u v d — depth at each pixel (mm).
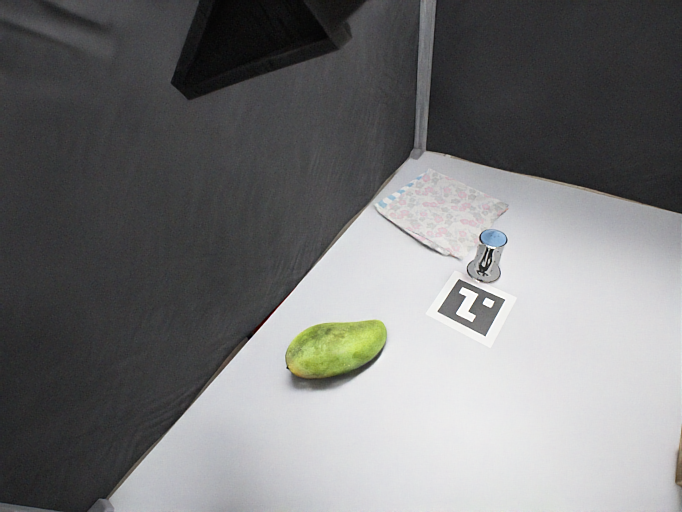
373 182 694
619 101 537
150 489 421
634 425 397
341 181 603
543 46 542
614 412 408
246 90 368
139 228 334
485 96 643
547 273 544
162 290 382
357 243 639
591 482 369
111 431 393
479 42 592
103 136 280
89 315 321
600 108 557
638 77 506
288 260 546
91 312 322
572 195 645
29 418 313
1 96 224
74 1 235
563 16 506
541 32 532
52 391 320
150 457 445
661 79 492
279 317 557
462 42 609
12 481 319
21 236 258
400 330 514
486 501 371
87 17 243
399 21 560
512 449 398
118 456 416
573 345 466
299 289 588
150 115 301
